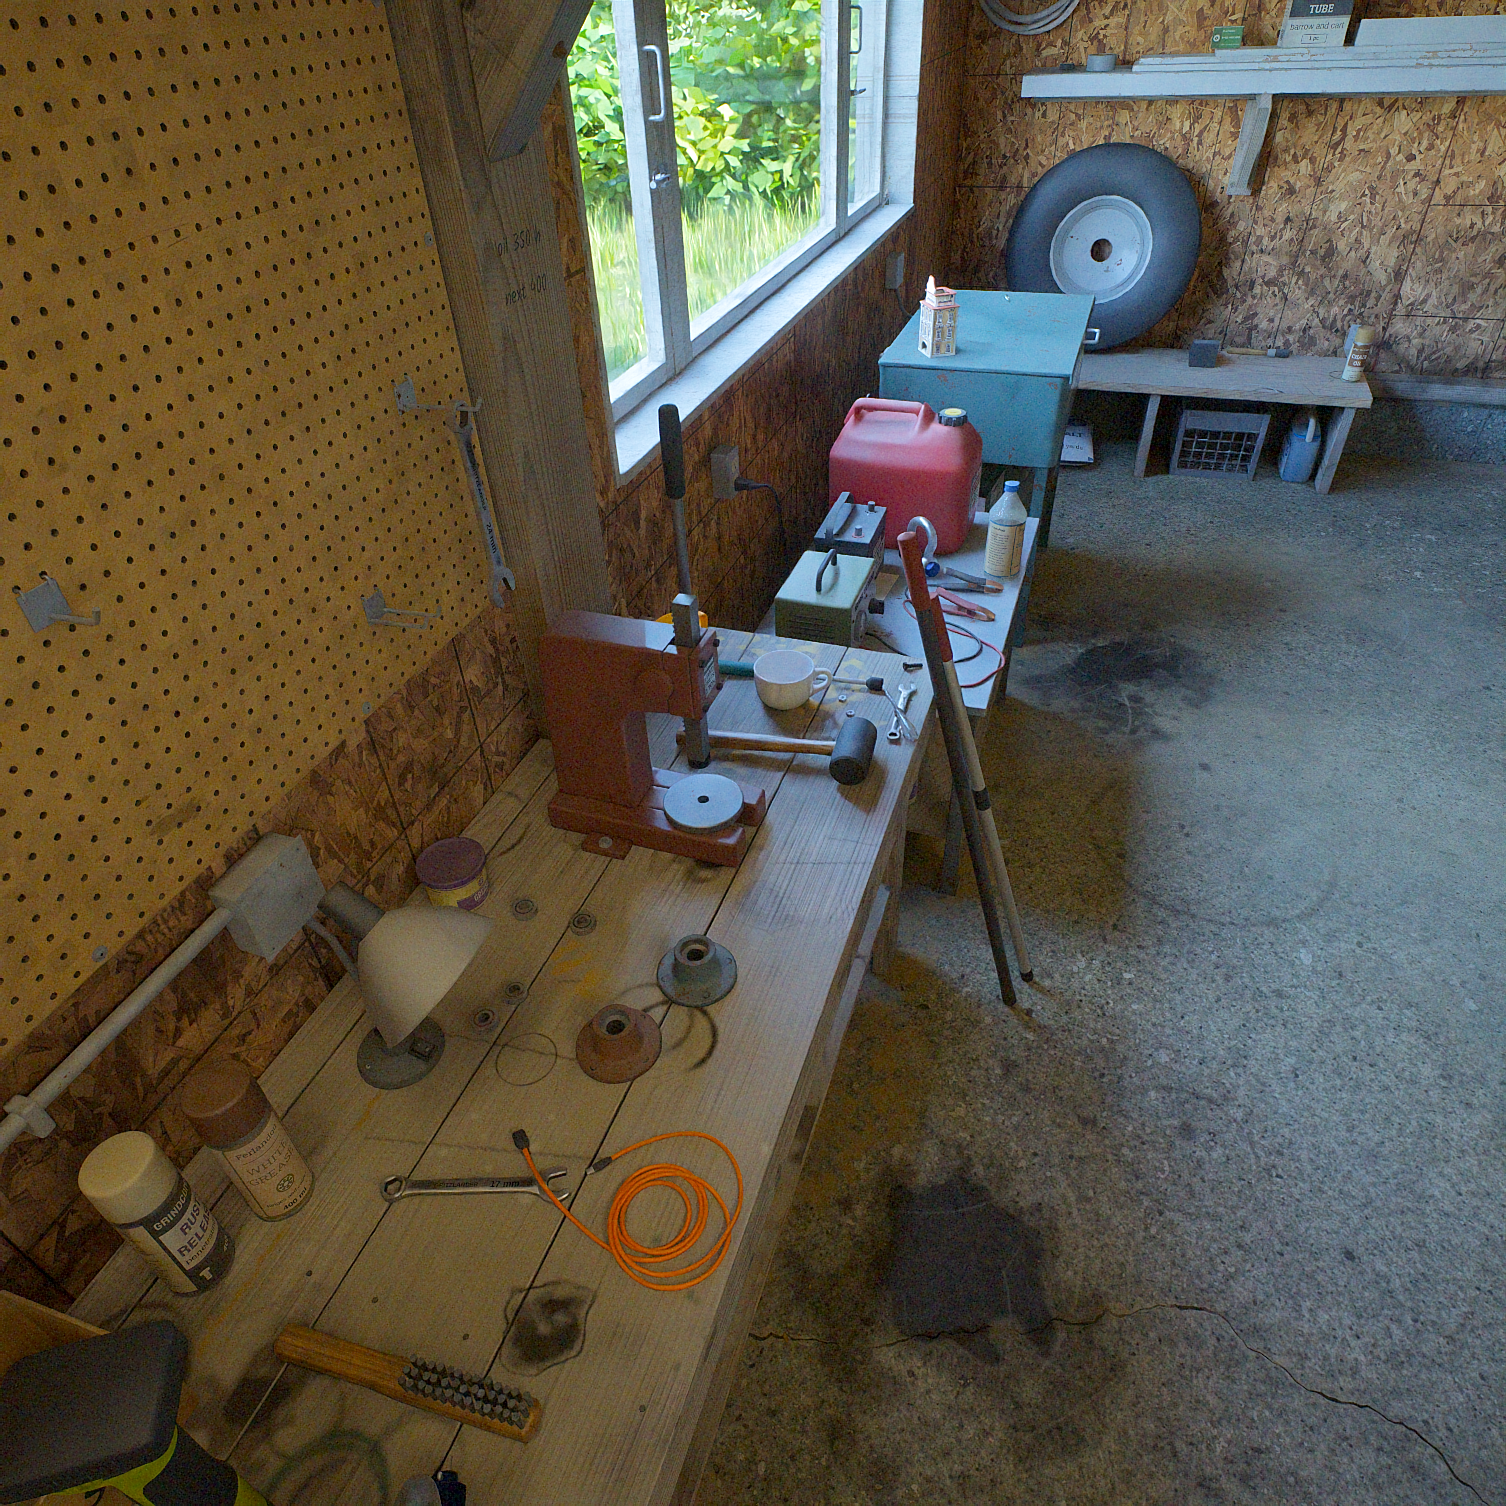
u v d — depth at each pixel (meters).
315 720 1.140
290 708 1.100
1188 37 3.783
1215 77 3.580
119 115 0.804
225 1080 0.953
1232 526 3.852
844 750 1.532
